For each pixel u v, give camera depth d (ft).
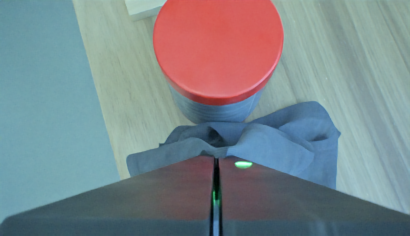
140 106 0.981
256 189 0.205
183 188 0.207
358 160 0.937
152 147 0.958
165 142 0.922
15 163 3.629
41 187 3.575
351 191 0.922
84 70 3.803
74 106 3.729
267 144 0.525
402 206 0.911
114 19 1.033
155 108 0.978
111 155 3.619
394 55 0.990
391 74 0.979
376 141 0.945
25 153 3.647
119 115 0.977
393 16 1.012
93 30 1.028
